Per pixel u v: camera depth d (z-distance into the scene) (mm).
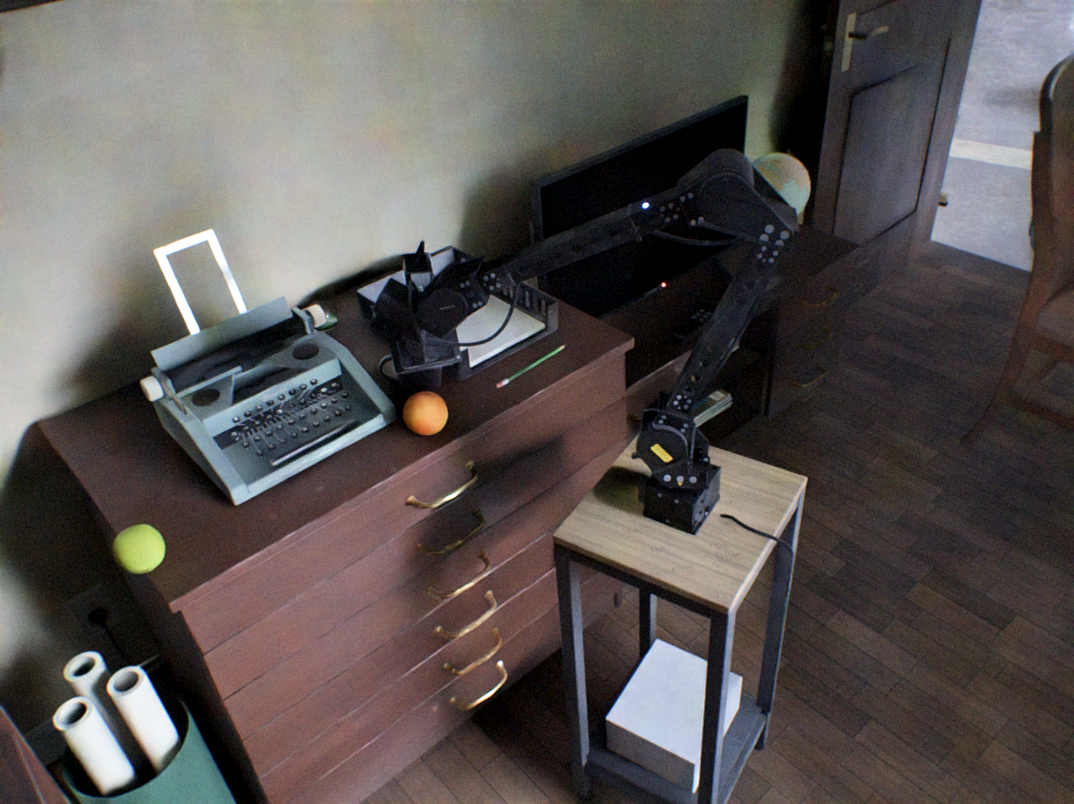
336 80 1767
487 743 1948
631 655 2108
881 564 2282
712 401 2681
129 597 1951
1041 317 2365
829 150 2703
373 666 1648
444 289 1198
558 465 1770
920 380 2891
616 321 2357
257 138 1709
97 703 1414
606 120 2311
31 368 1608
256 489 1423
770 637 1673
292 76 1704
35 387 1627
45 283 1563
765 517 1385
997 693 1964
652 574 1307
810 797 1804
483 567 1746
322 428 1535
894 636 2102
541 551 1858
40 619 1830
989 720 1914
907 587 2217
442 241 2117
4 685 1839
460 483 1595
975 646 2066
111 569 1892
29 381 1616
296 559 1409
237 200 1734
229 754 1851
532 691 2047
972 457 2581
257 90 1670
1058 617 2115
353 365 1578
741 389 2708
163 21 1513
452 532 1638
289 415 1568
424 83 1903
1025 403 2455
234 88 1640
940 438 2657
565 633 1517
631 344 1743
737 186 1045
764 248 1112
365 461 1491
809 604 2194
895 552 2311
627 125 2370
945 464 2565
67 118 1478
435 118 1959
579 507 1430
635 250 2246
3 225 1481
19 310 1554
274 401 1524
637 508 1419
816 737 1908
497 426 1597
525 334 1752
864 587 2225
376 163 1907
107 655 1977
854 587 2228
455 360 1384
